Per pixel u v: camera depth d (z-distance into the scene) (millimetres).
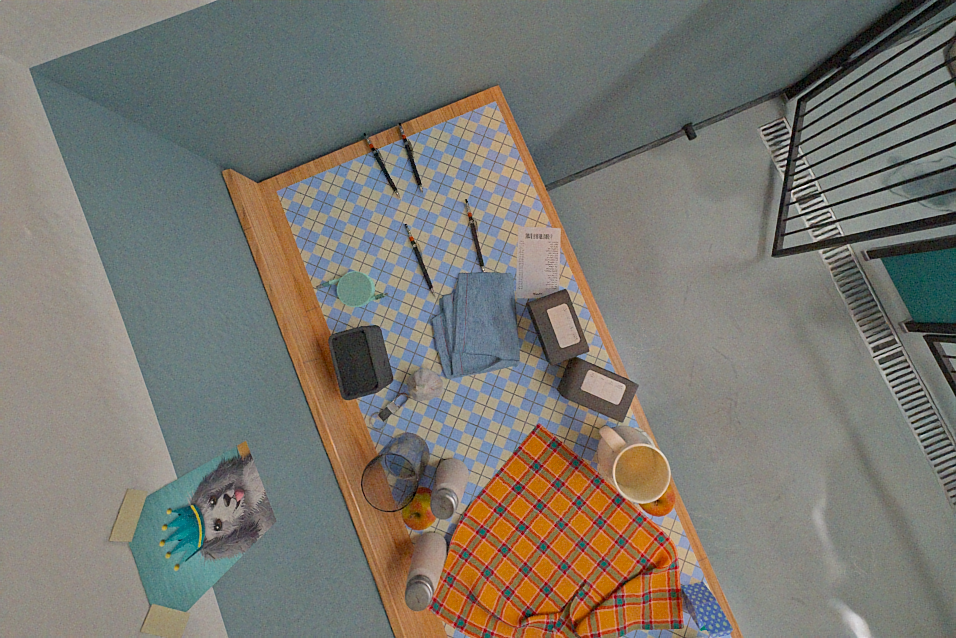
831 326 1526
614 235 1562
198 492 349
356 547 542
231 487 383
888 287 1536
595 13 613
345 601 477
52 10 331
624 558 610
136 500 299
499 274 633
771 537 1468
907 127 1585
